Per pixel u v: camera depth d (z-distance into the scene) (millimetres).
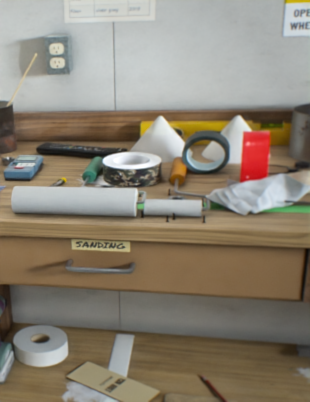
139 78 1715
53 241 1343
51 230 1294
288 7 1555
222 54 1638
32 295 2093
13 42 1758
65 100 1791
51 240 1343
